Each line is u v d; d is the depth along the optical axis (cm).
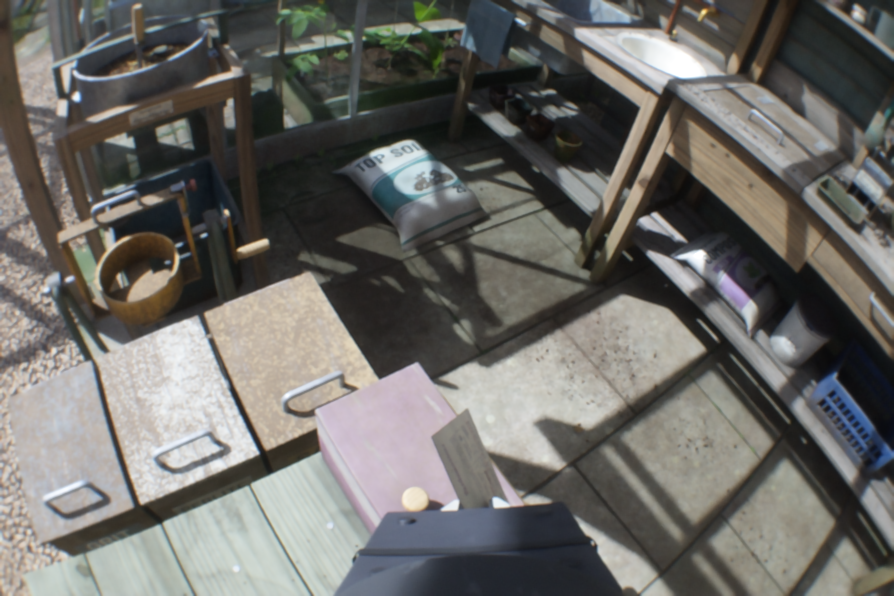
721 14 157.7
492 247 199.5
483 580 7.3
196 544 49.4
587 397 163.5
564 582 7.6
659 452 153.9
